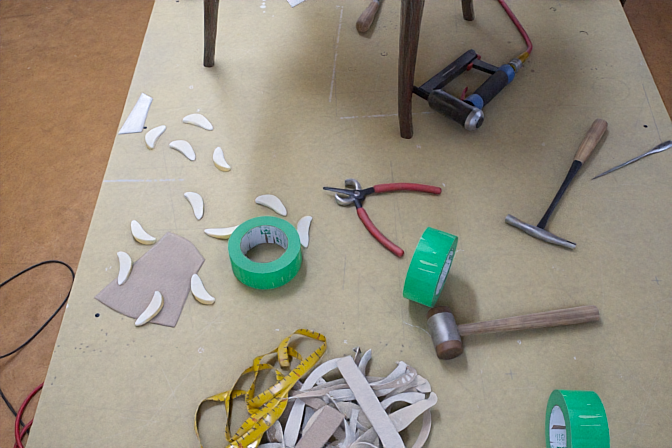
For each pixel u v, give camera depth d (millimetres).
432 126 1368
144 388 1029
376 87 1443
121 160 1323
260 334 1083
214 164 1312
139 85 1459
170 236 1204
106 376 1042
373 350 1062
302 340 1075
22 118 2603
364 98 1422
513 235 1196
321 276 1149
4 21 2989
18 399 1898
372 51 1518
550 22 1574
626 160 1303
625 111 1386
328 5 1628
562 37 1539
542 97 1416
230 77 1470
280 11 1616
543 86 1437
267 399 990
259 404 992
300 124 1377
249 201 1254
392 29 1566
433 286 1027
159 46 1540
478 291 1126
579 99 1411
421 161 1309
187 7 1631
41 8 3045
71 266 2174
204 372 1044
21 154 2485
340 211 1236
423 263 1028
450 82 1449
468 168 1296
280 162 1313
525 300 1114
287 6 1628
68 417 1002
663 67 2731
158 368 1049
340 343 1071
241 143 1346
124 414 1004
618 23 1567
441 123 1373
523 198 1248
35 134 2548
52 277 2149
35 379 1934
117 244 1197
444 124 1371
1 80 2743
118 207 1249
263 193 1265
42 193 2367
